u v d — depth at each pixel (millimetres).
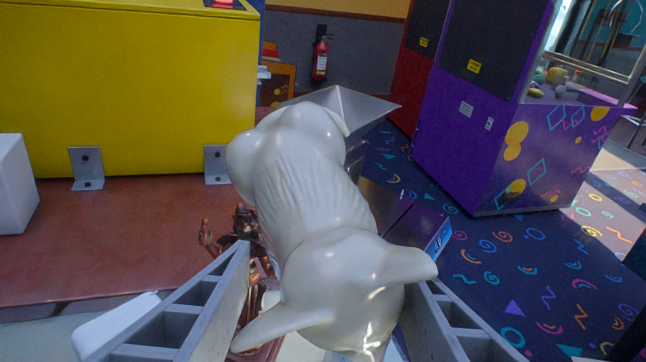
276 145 160
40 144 636
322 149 161
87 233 573
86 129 646
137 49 606
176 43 618
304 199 134
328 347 104
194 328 75
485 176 2265
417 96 3260
